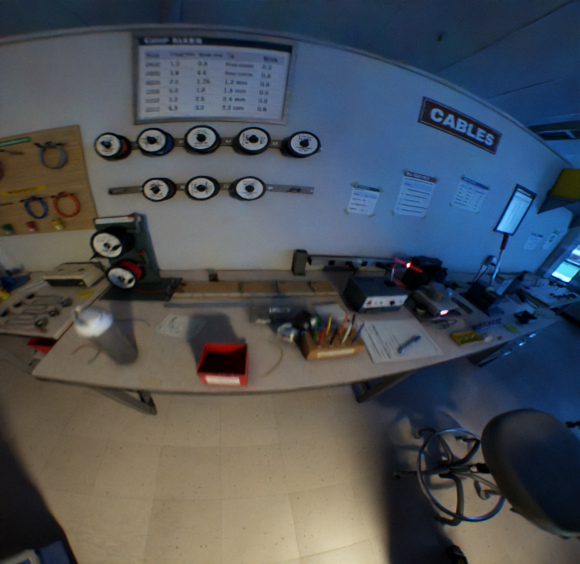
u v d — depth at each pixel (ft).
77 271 2.394
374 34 1.814
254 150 1.956
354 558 0.902
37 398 2.267
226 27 0.998
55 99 1.152
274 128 2.014
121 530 0.945
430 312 2.597
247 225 2.930
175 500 1.451
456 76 2.473
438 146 2.281
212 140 1.780
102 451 1.847
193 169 2.240
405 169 2.544
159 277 2.731
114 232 1.982
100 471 1.557
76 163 1.746
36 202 1.905
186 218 2.698
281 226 3.018
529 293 3.446
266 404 3.315
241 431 2.722
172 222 2.698
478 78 2.298
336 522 1.337
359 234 3.283
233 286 2.856
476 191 2.867
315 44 1.239
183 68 1.285
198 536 1.069
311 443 2.588
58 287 2.340
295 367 1.716
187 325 2.073
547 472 0.730
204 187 2.165
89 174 1.936
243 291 2.761
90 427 2.152
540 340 4.993
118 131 1.663
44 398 2.322
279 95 1.694
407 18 1.327
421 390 3.628
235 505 1.515
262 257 3.349
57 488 1.149
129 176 2.110
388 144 2.263
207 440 2.467
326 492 1.762
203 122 1.828
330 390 3.708
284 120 1.927
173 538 0.997
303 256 3.225
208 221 2.790
